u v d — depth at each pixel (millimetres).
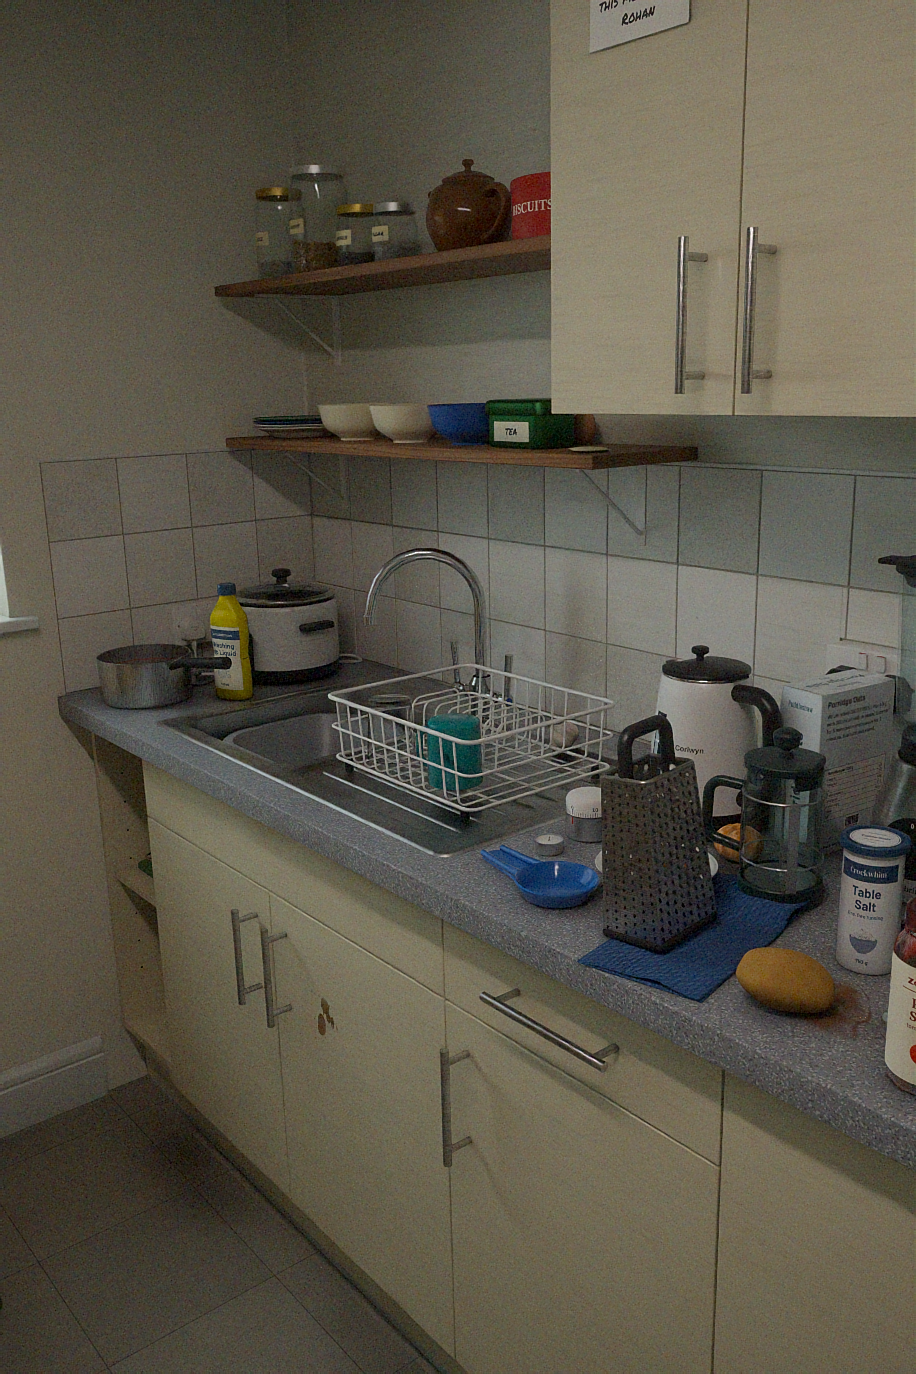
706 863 1303
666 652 1906
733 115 1261
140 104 2256
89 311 2268
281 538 2623
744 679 1541
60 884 2447
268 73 2408
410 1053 1625
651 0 1310
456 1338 1668
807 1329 1142
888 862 1169
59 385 2258
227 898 1999
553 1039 1300
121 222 2275
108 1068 2599
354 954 1697
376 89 2225
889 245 1151
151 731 2109
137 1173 2332
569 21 1412
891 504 1552
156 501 2420
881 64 1125
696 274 1335
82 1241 2150
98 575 2371
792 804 1312
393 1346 1900
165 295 2357
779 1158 1130
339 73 2304
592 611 2021
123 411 2346
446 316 2186
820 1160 1091
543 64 1890
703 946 1265
